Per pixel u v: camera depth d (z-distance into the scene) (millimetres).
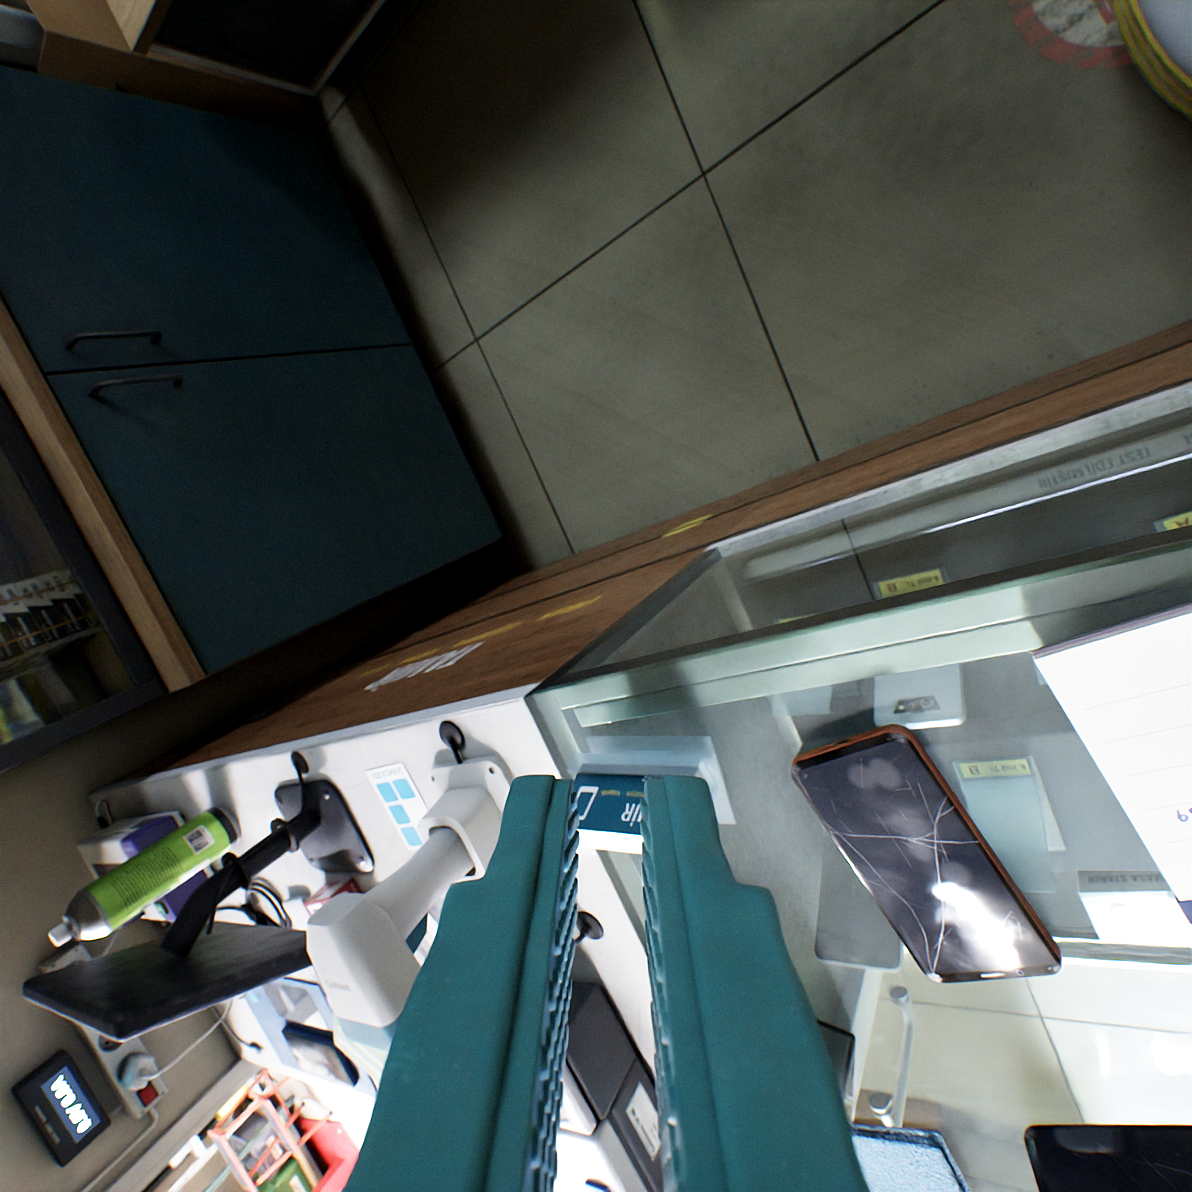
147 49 1159
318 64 1379
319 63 1377
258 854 667
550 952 79
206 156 1257
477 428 1635
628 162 1239
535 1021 70
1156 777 294
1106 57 880
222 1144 3624
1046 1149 382
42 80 1066
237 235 1263
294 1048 1000
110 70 1223
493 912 85
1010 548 618
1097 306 969
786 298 1179
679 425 1363
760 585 760
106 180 1101
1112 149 907
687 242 1233
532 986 74
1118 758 299
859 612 361
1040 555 608
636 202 1256
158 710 1268
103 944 1116
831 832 389
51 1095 1000
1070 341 998
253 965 534
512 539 1699
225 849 845
